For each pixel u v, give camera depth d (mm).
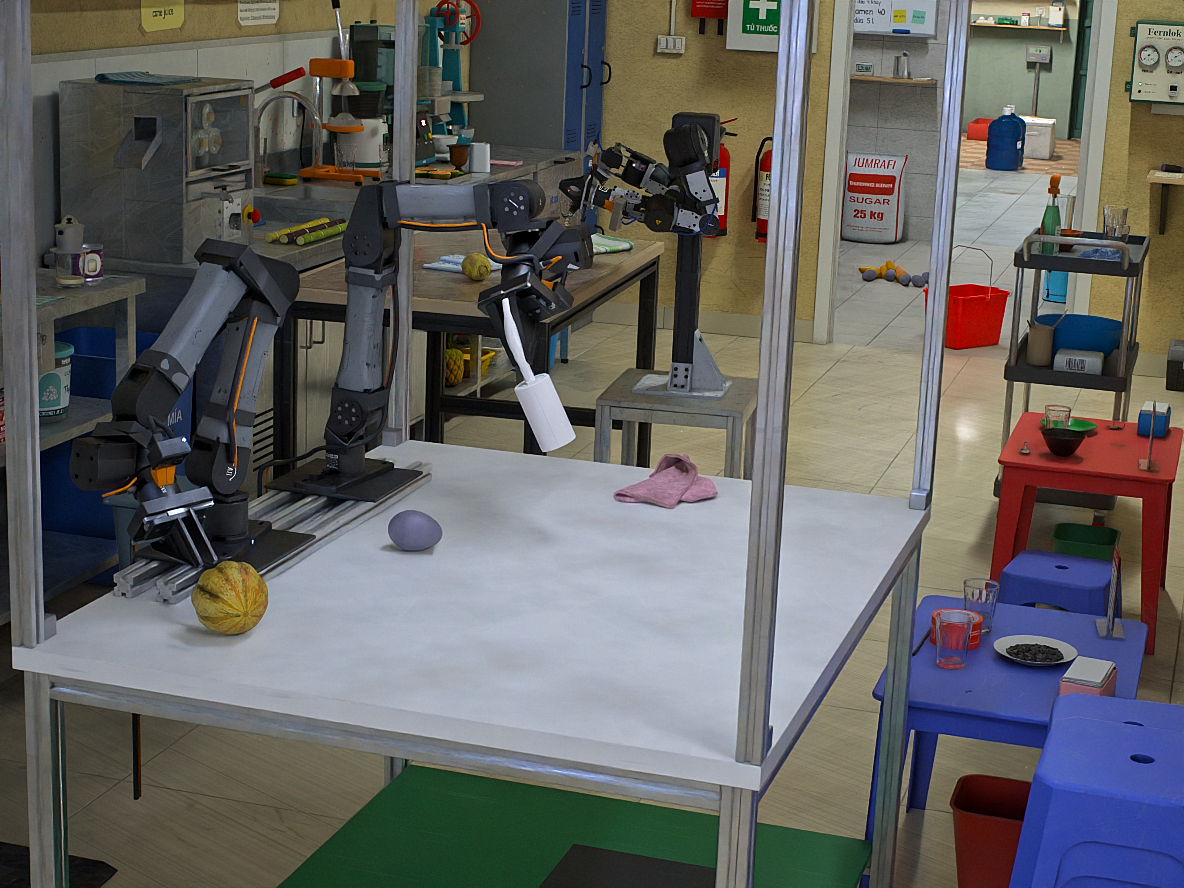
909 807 4270
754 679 2289
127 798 4171
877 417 7768
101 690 2564
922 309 10081
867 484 6807
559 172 8078
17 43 2393
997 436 7546
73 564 5020
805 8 2105
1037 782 2796
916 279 10692
